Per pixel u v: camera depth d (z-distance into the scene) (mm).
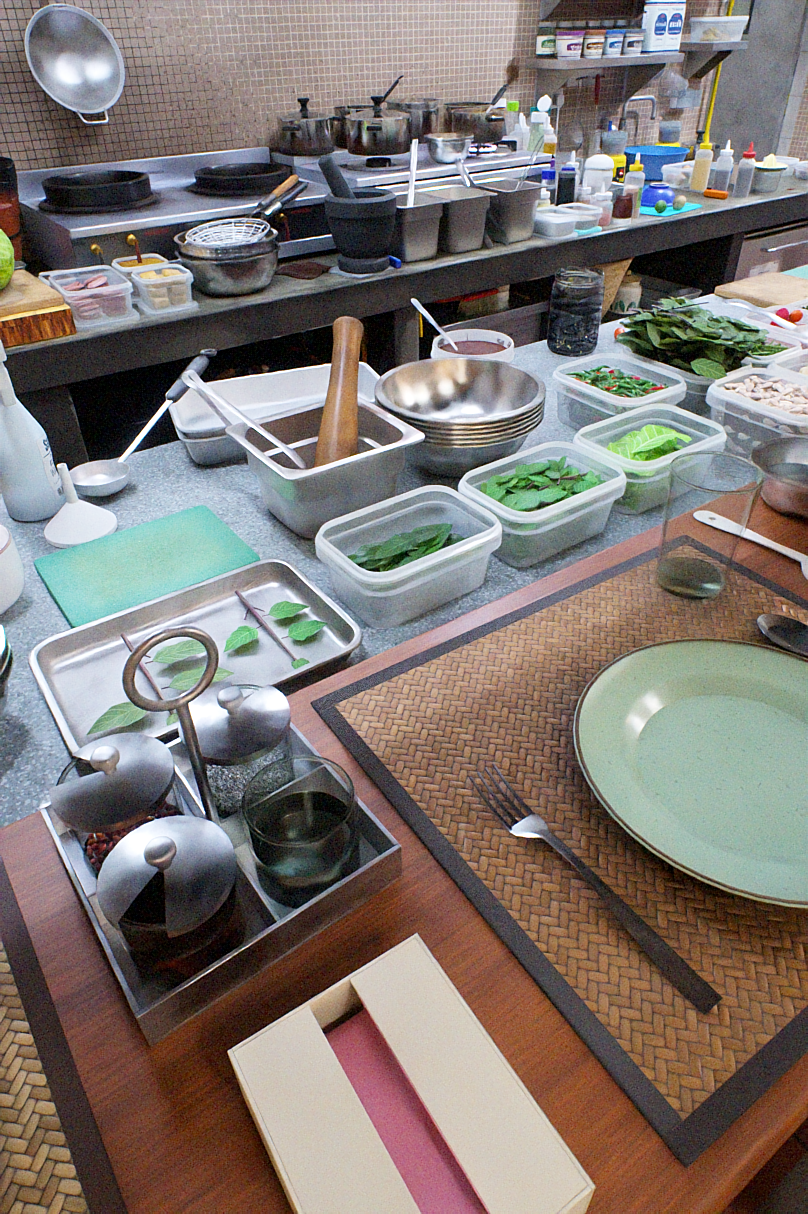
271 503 890
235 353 2724
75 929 442
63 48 2248
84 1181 342
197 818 419
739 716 555
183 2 2363
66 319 1834
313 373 1153
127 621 735
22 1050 387
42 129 2317
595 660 615
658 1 3080
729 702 566
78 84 2288
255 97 2609
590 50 3023
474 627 655
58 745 630
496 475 860
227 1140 357
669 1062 377
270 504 895
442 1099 324
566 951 423
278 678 654
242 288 2061
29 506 903
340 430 884
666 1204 334
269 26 2529
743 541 754
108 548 840
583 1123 360
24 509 905
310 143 2578
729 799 496
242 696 469
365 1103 341
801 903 417
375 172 2447
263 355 2720
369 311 2254
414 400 1040
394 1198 297
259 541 874
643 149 3585
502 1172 303
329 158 2087
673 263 3332
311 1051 340
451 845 479
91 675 696
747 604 669
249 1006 405
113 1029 397
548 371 1279
